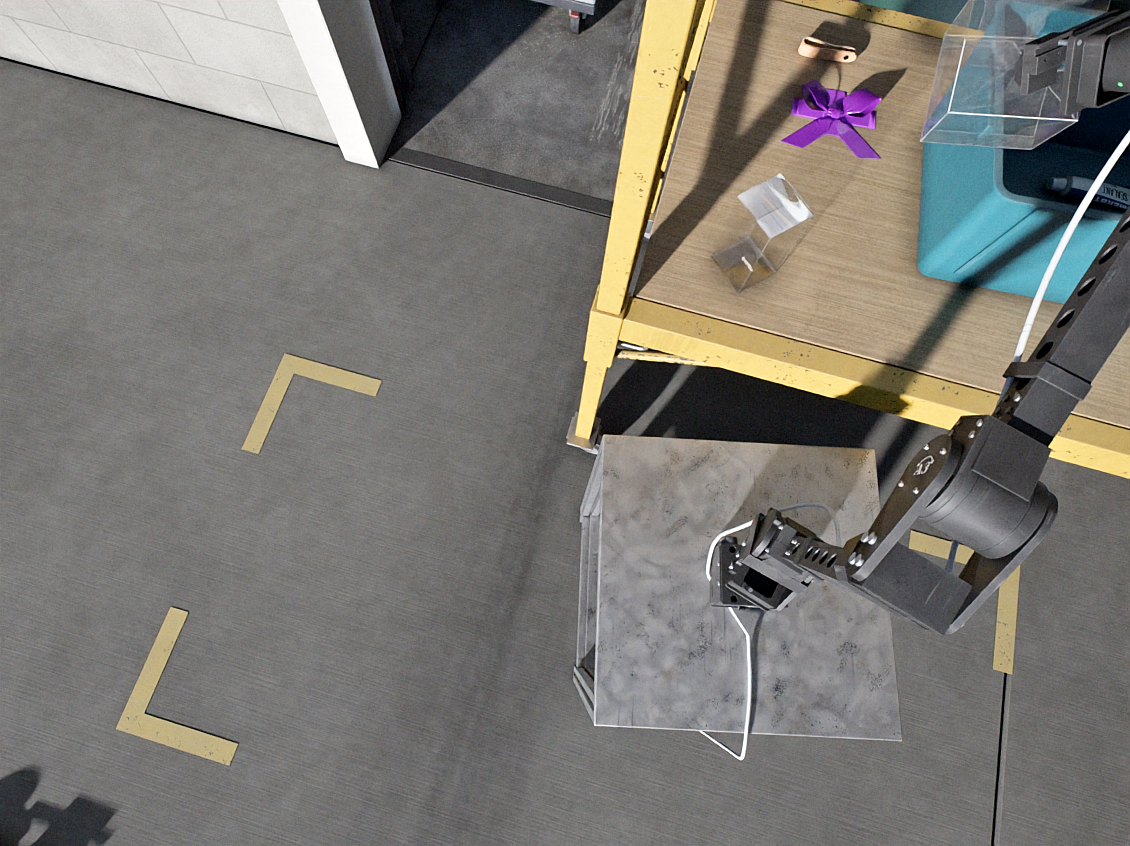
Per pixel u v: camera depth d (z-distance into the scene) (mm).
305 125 2059
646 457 1055
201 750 1578
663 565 1005
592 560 1588
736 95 1126
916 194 1075
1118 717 1651
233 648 1649
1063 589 1741
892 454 1841
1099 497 1818
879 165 1090
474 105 2163
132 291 1934
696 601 990
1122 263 459
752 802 1575
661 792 1576
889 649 976
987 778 1602
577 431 1635
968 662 1681
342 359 1886
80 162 2062
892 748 1617
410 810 1552
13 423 1807
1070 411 464
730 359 1021
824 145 1099
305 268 1970
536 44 2245
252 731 1594
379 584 1704
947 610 489
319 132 2072
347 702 1619
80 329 1895
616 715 940
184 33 1820
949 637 1698
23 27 1997
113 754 1572
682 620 981
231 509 1752
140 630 1657
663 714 942
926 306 1014
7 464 1773
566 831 1547
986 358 990
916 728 1632
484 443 1822
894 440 1853
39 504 1744
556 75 2207
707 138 1098
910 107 1127
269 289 1947
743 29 1170
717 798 1575
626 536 1016
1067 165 1093
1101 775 1610
